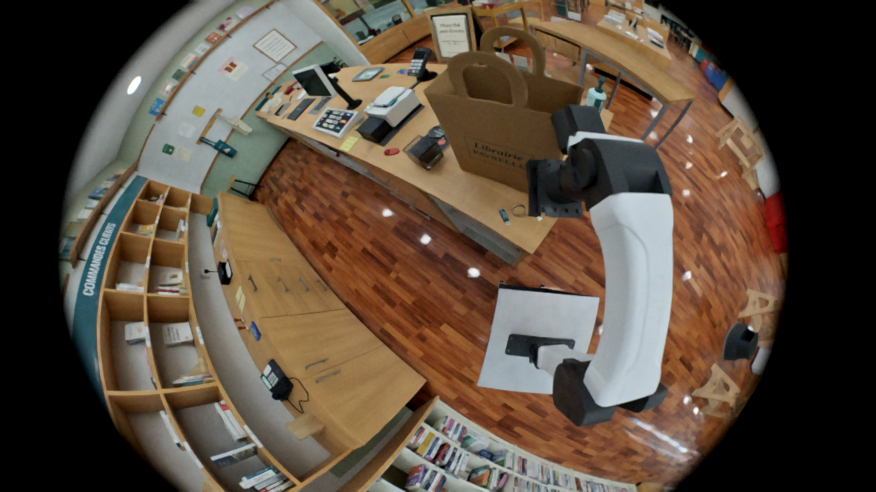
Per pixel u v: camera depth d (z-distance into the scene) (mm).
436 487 506
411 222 1667
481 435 1082
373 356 1269
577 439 843
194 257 1126
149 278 569
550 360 292
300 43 1455
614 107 1115
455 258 1501
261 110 1757
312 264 1996
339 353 1099
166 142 1016
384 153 705
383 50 2069
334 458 512
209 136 1598
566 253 1231
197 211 1522
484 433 1120
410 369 1355
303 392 724
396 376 1196
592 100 390
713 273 591
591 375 120
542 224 497
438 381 1384
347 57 2075
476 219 563
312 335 1091
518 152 356
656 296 83
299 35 1307
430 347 1455
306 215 2157
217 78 1021
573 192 196
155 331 433
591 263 1153
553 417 1006
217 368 654
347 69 1055
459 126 368
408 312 1559
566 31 434
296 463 450
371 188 1872
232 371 723
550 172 263
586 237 1189
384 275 1678
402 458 718
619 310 109
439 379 1385
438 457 760
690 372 506
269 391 797
